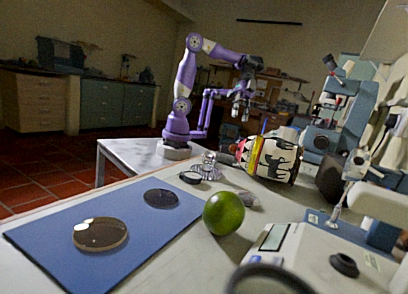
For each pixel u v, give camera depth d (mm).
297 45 3649
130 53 3900
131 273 272
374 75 1857
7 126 2703
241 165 646
